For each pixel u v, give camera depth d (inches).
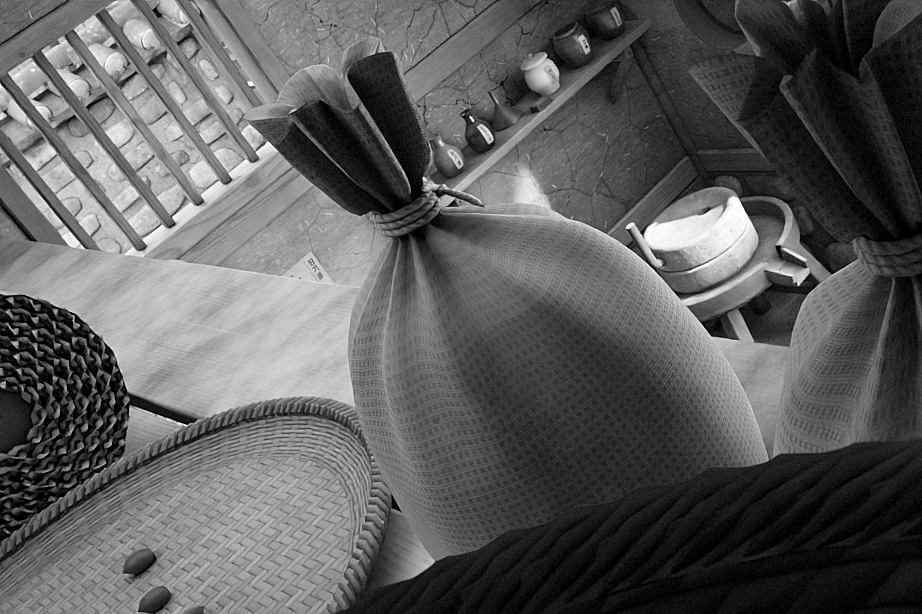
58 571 40.63
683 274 162.79
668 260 162.45
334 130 22.23
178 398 48.54
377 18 152.78
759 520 8.34
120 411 44.36
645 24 167.58
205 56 286.97
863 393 15.43
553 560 8.94
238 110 292.48
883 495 7.93
